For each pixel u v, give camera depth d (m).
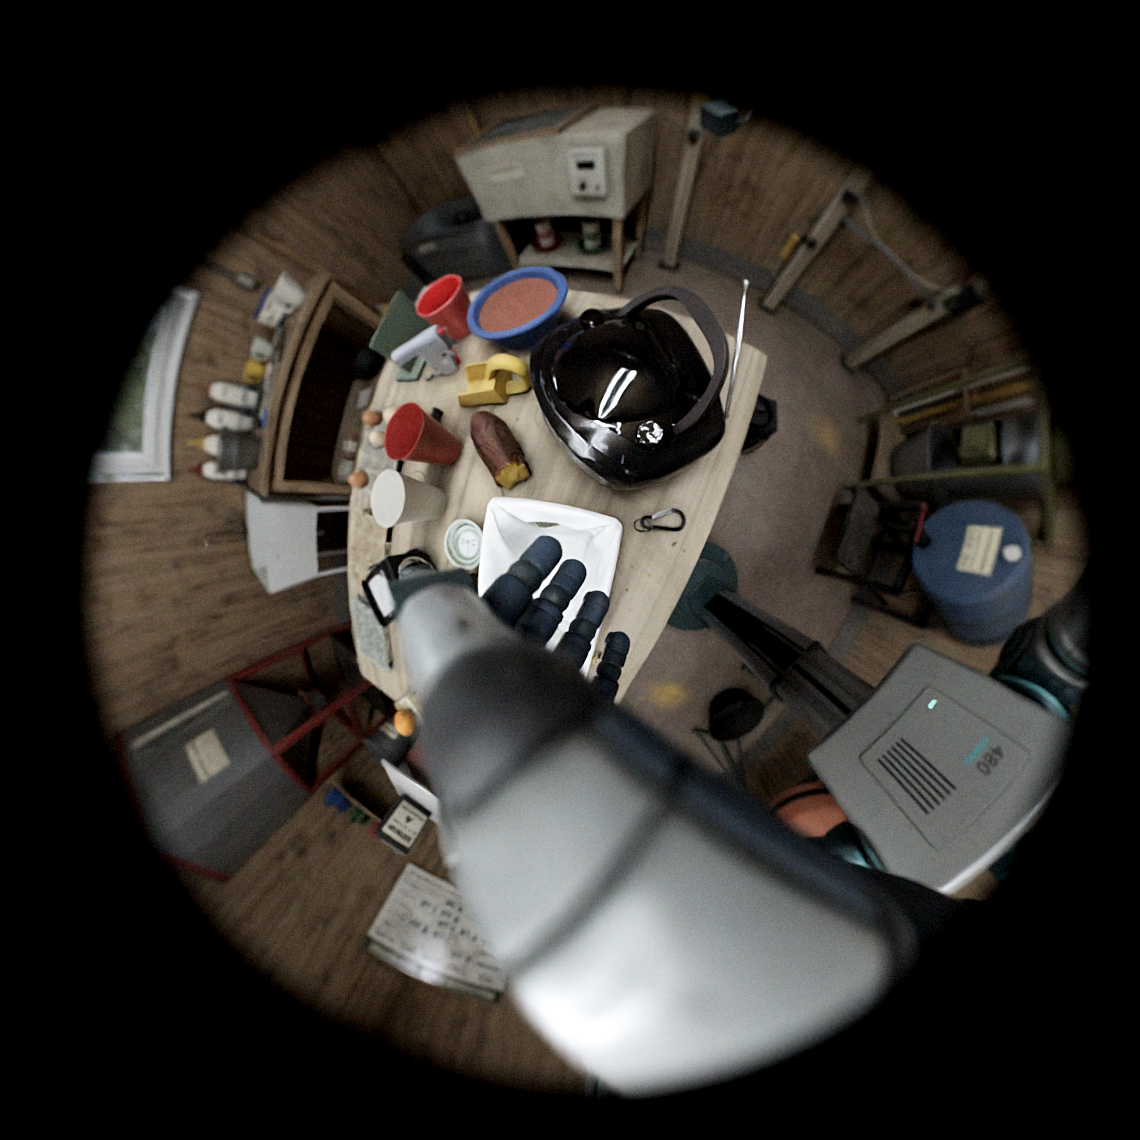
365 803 0.838
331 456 0.971
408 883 0.529
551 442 0.318
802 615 1.126
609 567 0.221
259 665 0.678
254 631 0.674
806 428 0.811
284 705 0.717
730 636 0.748
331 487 0.824
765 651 0.561
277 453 0.435
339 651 1.415
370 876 0.442
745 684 1.310
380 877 0.472
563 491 0.341
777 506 0.984
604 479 0.252
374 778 1.042
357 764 1.045
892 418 0.566
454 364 0.267
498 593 0.064
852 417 0.695
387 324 0.170
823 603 1.080
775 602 1.133
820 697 0.330
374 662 0.501
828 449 0.814
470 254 0.483
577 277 0.686
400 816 0.216
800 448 0.859
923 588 0.348
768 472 0.941
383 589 0.306
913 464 0.413
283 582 0.665
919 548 0.369
